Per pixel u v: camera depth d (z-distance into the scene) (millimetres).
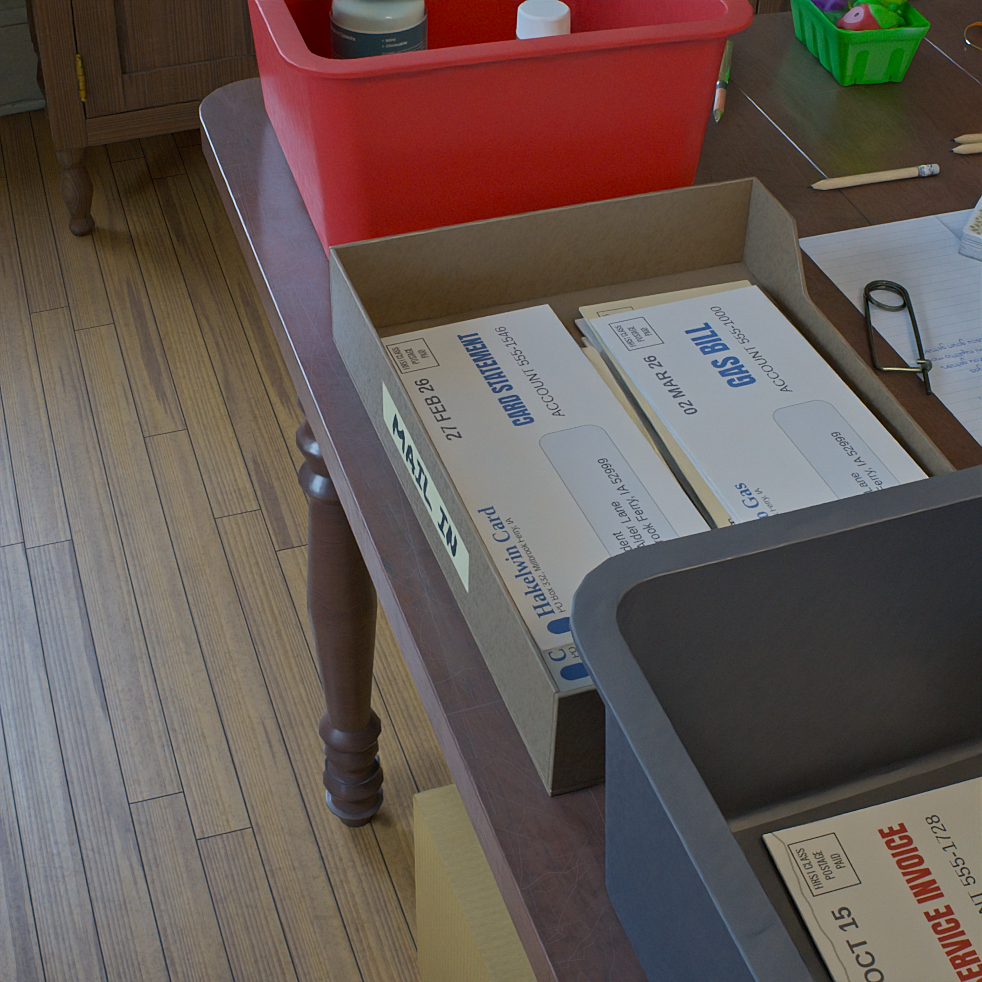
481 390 829
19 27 2589
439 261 878
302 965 1441
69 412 2051
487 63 851
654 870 536
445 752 698
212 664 1725
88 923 1467
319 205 920
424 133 871
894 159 1064
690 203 910
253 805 1582
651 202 901
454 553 720
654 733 485
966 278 953
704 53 888
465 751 671
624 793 549
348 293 824
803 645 588
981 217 977
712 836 456
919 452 801
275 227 979
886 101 1130
